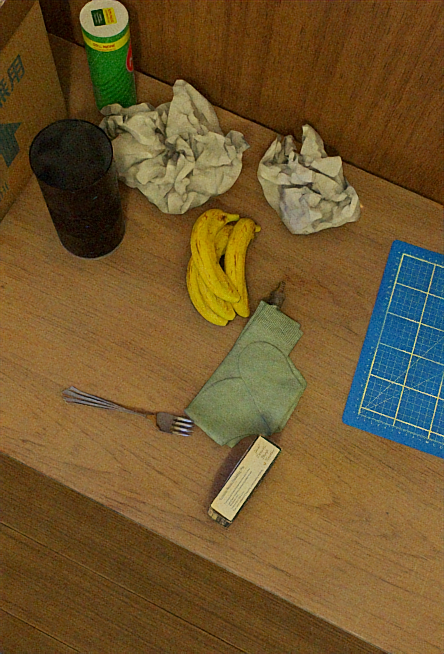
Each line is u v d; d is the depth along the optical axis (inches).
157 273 38.46
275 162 38.37
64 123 32.57
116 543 61.69
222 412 35.59
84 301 37.66
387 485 35.07
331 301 38.41
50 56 36.37
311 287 38.64
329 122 41.36
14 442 34.86
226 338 37.35
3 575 60.30
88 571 60.77
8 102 34.22
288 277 38.78
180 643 59.16
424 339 37.81
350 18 33.76
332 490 34.85
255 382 36.07
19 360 36.34
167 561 61.39
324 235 39.81
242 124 42.15
